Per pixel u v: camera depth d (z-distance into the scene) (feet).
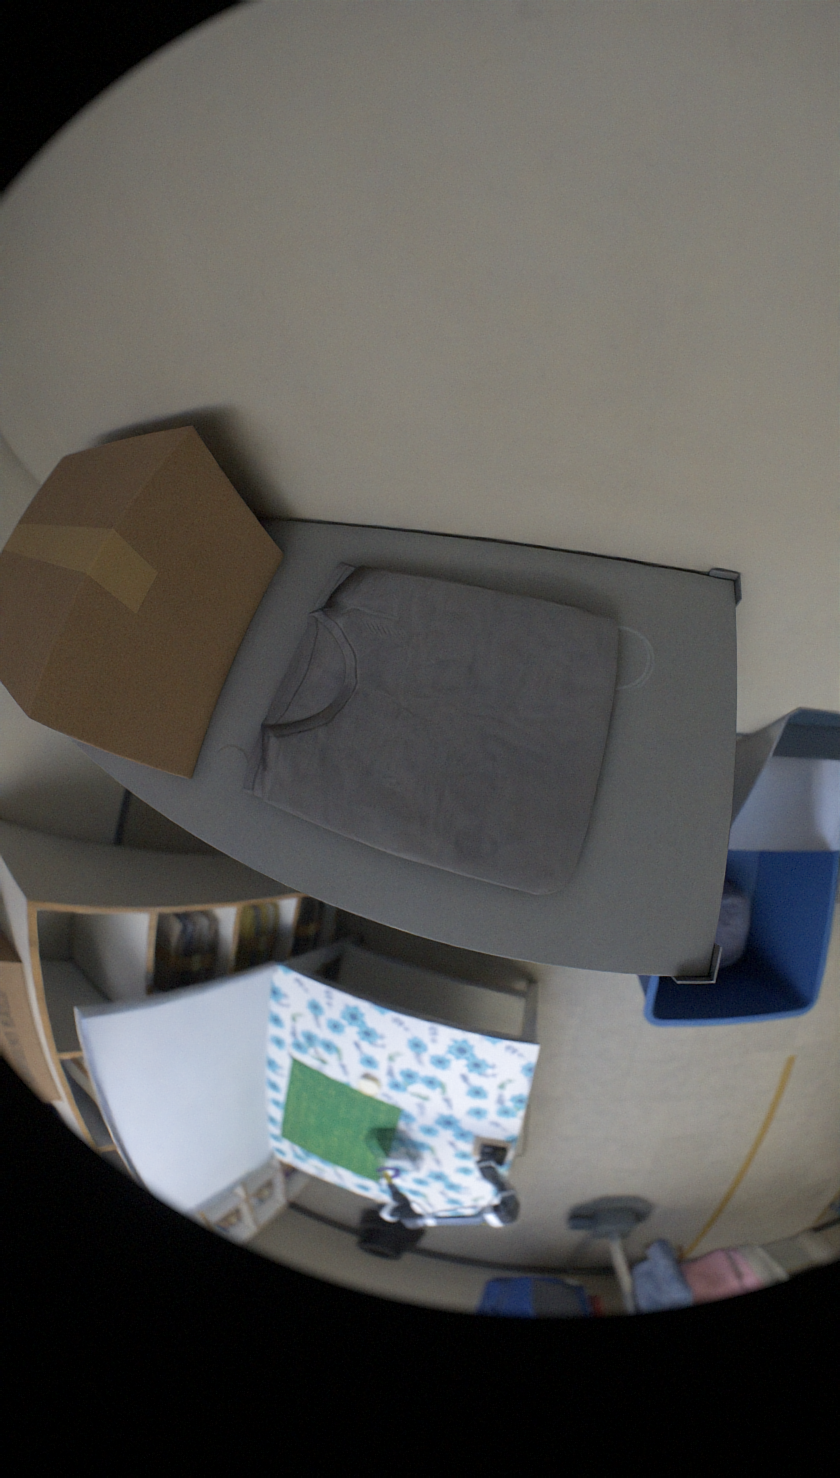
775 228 0.503
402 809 1.070
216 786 1.099
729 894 4.612
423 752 1.166
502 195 0.545
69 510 0.784
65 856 1.540
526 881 0.978
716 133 0.355
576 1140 3.396
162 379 0.945
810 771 3.794
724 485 1.154
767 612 1.688
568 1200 2.402
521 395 1.013
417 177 0.501
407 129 0.392
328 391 1.044
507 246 0.653
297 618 1.409
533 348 0.882
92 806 2.261
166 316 0.719
